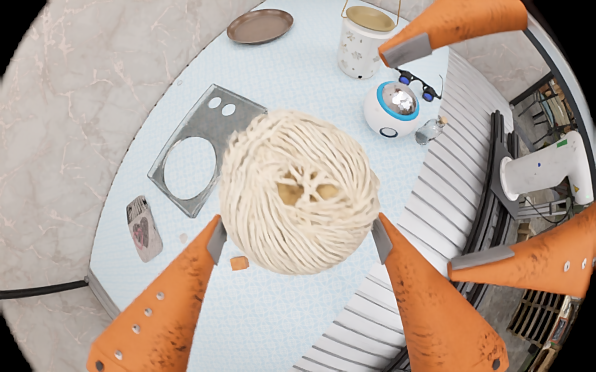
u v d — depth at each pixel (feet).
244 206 0.222
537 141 2.954
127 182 1.368
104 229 1.340
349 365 1.063
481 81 1.256
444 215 1.158
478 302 0.916
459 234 1.122
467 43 1.091
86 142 0.936
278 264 0.239
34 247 0.523
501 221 1.031
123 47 0.773
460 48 1.239
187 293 0.191
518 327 2.049
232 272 1.210
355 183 0.216
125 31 0.681
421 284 0.179
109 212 1.354
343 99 1.303
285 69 1.373
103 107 0.945
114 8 0.432
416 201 1.186
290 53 1.395
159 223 1.292
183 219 1.280
